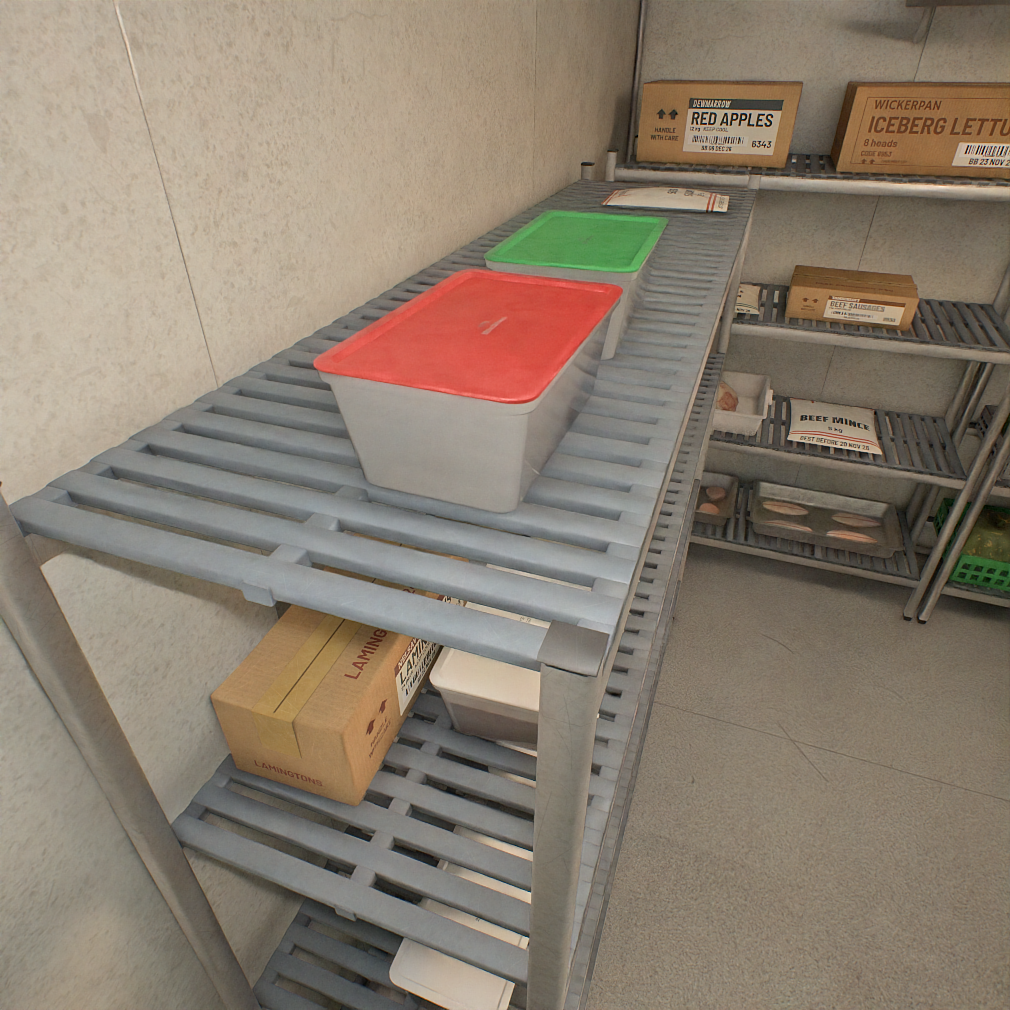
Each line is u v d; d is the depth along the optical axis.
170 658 0.730
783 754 1.997
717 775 1.937
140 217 0.590
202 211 0.653
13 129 0.481
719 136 1.921
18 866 0.604
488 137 1.249
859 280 2.115
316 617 0.809
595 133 1.948
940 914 1.634
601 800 0.754
